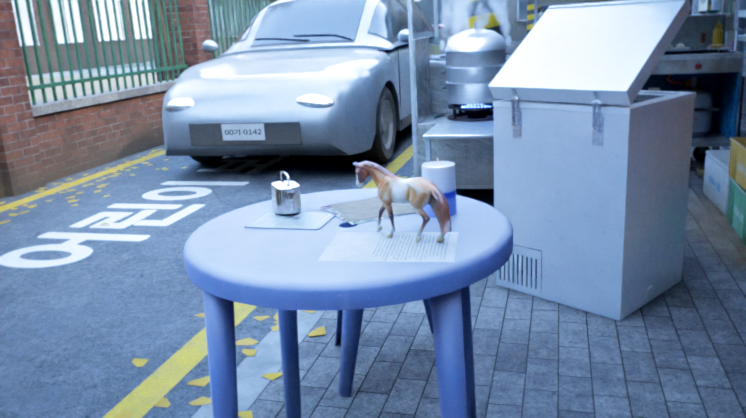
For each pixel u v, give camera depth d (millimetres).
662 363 2164
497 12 5718
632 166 2350
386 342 2416
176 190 4958
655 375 2096
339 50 5681
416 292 1159
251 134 4857
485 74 3850
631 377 2093
